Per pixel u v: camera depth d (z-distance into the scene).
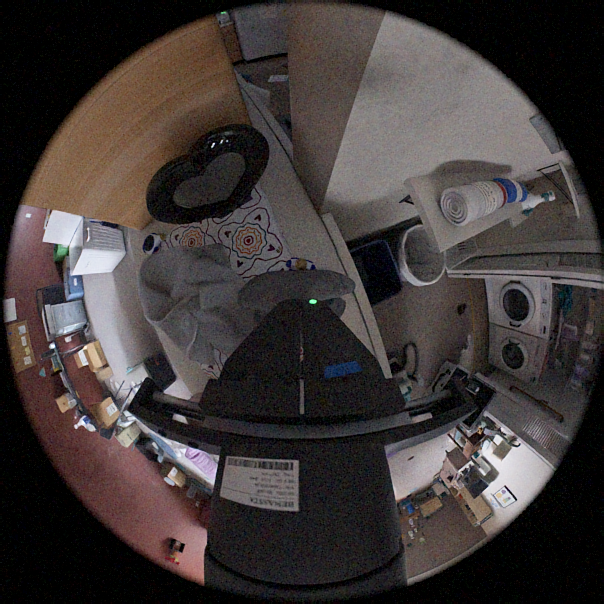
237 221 0.259
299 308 0.110
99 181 0.080
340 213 0.299
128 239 1.082
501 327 1.083
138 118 0.051
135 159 0.102
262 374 0.066
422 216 0.218
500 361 1.120
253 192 0.253
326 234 0.267
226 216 0.257
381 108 0.059
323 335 0.088
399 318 1.242
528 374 0.661
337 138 0.096
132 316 1.179
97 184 0.080
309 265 0.231
